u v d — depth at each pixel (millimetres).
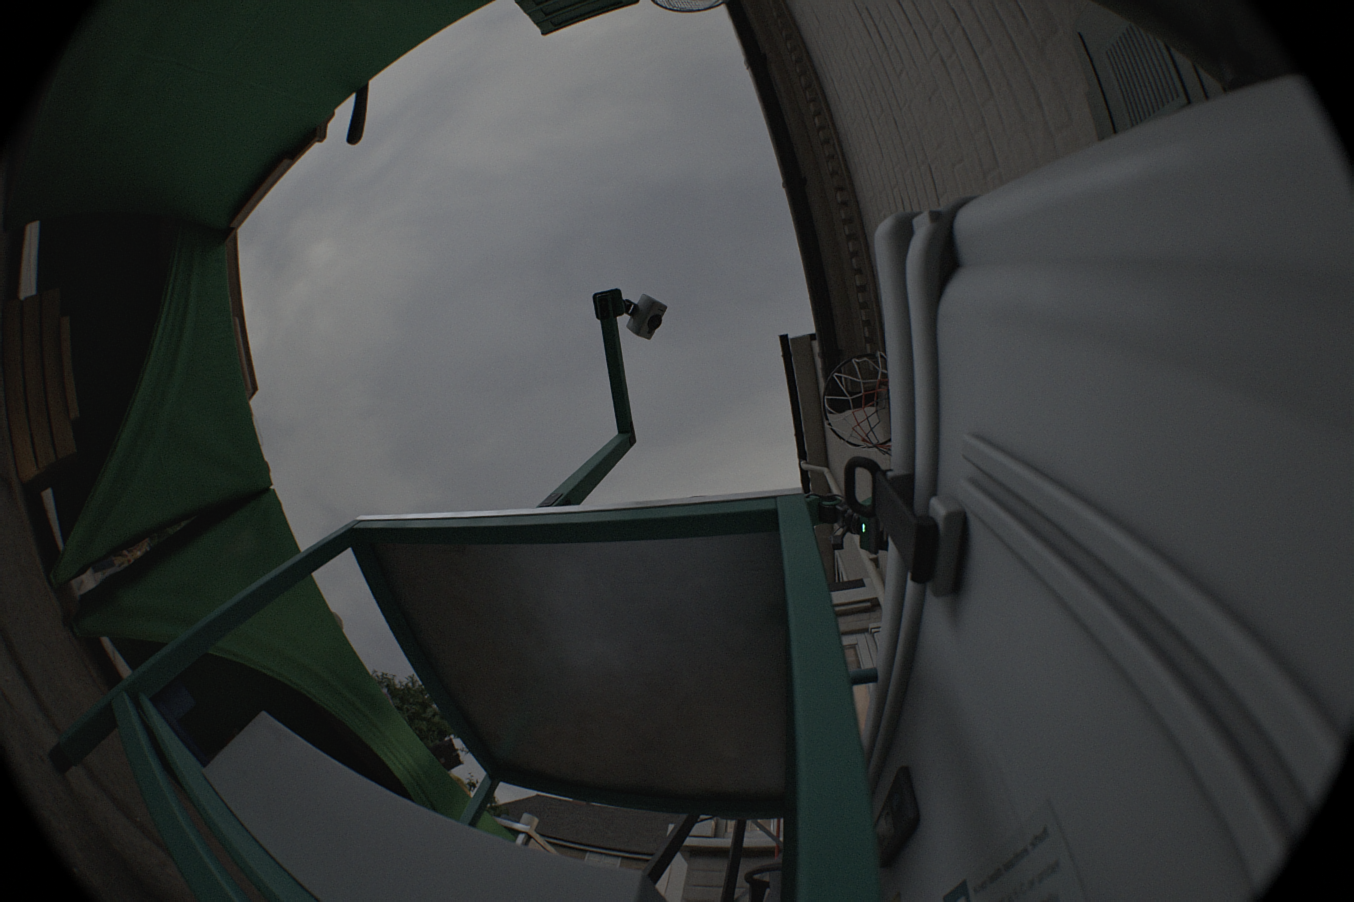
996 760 137
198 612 525
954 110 691
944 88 677
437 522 422
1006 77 446
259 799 129
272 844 100
